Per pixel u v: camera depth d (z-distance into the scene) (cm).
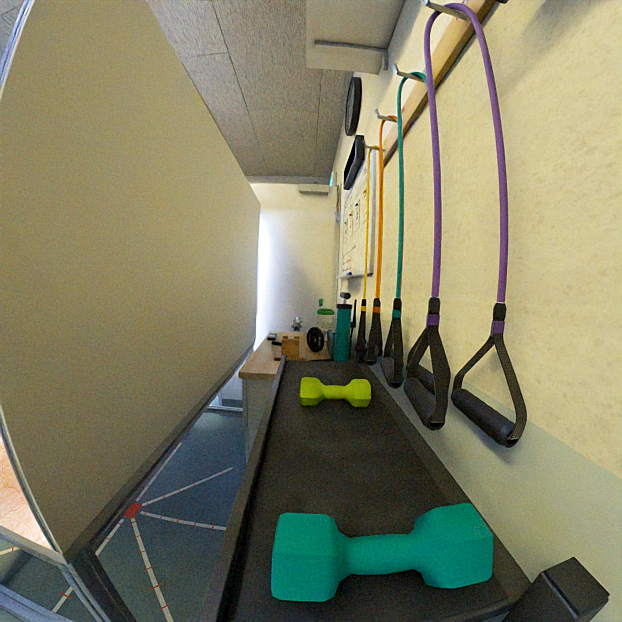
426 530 15.5
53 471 23.4
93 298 33.7
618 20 6.9
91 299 33.3
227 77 126.8
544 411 19.2
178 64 43.5
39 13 12.4
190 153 60.6
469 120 29.9
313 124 185.4
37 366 23.2
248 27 89.4
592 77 10.9
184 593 63.5
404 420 44.4
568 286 17.5
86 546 26.6
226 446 169.1
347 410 48.0
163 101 42.6
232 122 180.3
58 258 26.1
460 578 11.8
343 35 57.3
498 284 25.4
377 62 67.6
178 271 63.7
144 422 47.8
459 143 33.6
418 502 23.8
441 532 14.4
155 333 53.8
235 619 11.5
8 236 18.3
